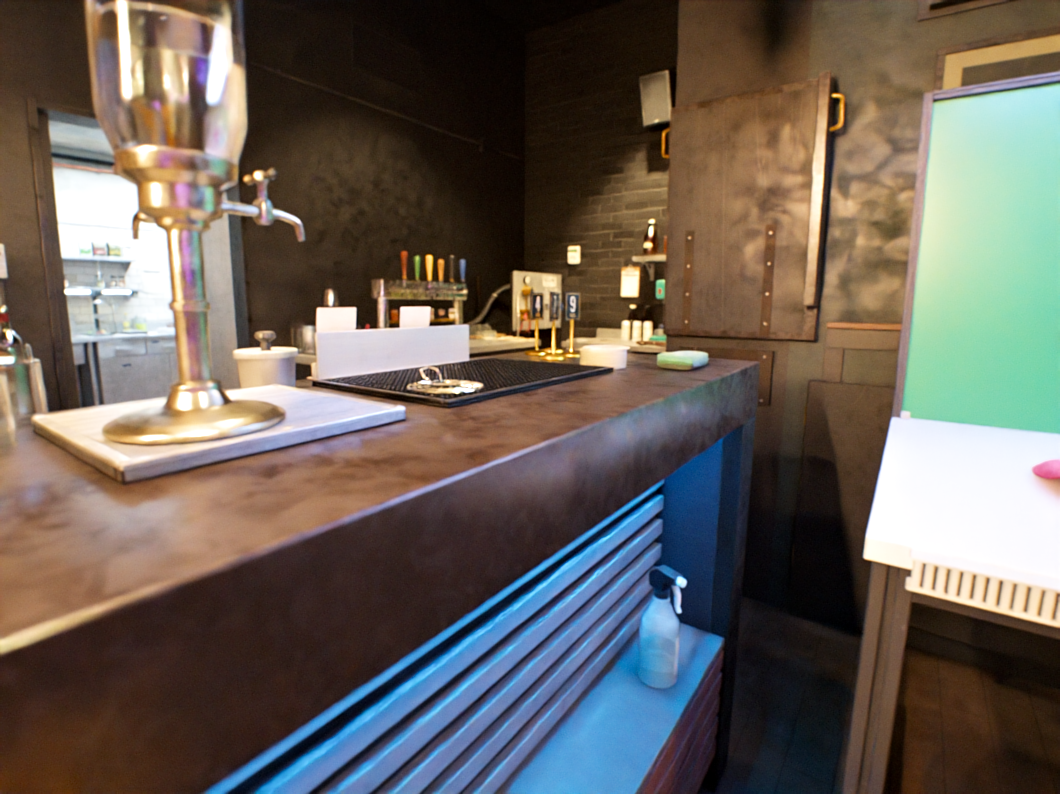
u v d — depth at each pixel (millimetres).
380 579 358
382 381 831
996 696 1619
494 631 774
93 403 5108
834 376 1910
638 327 4185
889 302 1791
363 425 555
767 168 1909
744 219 1980
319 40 3165
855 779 764
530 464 492
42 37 2151
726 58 1991
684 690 1075
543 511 518
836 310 1887
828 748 1440
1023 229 1261
